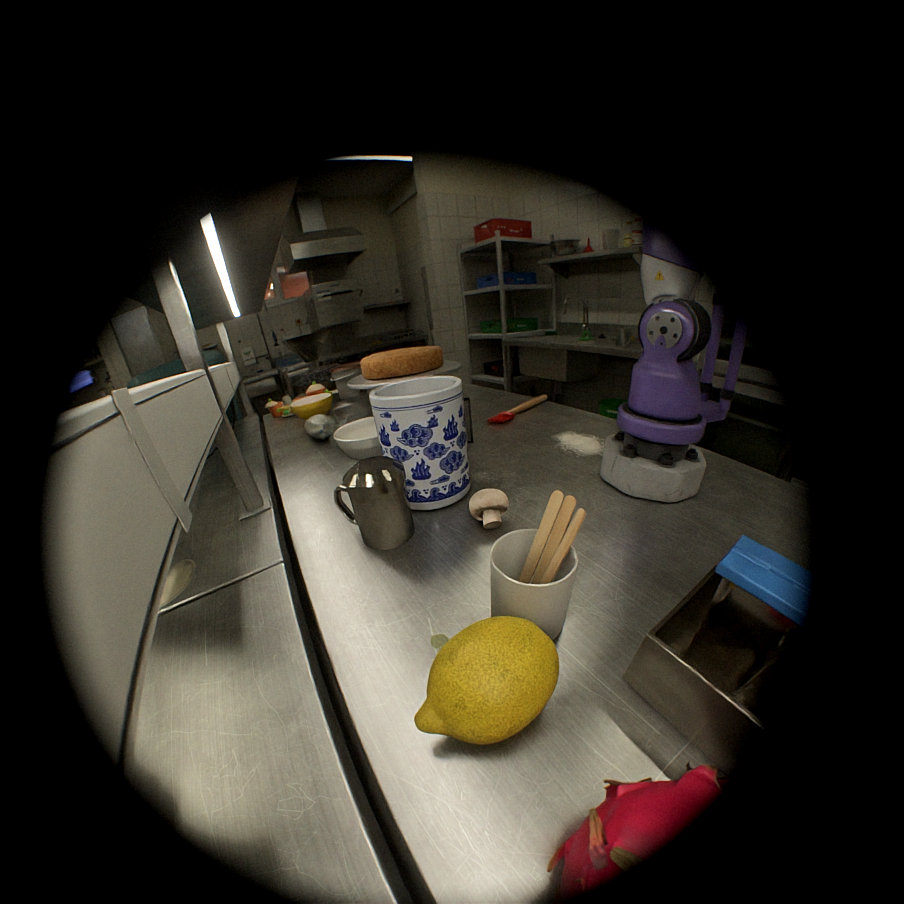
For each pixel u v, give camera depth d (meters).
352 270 4.092
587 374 2.159
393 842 0.233
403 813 0.167
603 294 2.042
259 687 0.251
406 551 0.374
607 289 1.993
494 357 3.063
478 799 0.169
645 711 0.191
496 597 0.240
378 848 0.155
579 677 0.223
